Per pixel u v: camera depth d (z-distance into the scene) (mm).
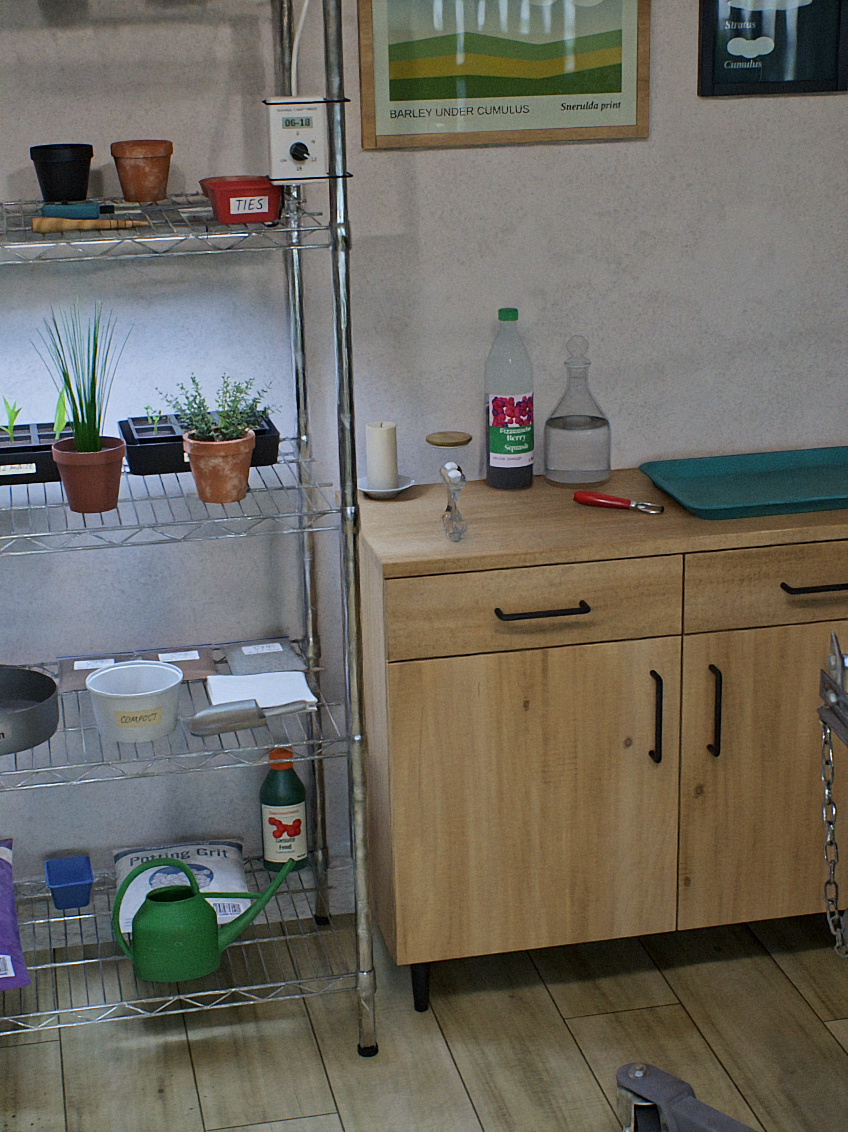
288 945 3316
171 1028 3069
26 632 3170
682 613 2949
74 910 3311
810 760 3061
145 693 2790
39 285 3015
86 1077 2941
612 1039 3012
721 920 3111
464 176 3105
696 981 3174
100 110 2959
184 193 2985
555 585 2884
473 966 3235
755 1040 3001
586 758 2977
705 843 3064
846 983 3158
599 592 2902
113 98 2958
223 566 3208
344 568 2752
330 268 3102
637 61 3092
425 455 3225
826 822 2334
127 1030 3066
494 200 3126
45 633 3177
